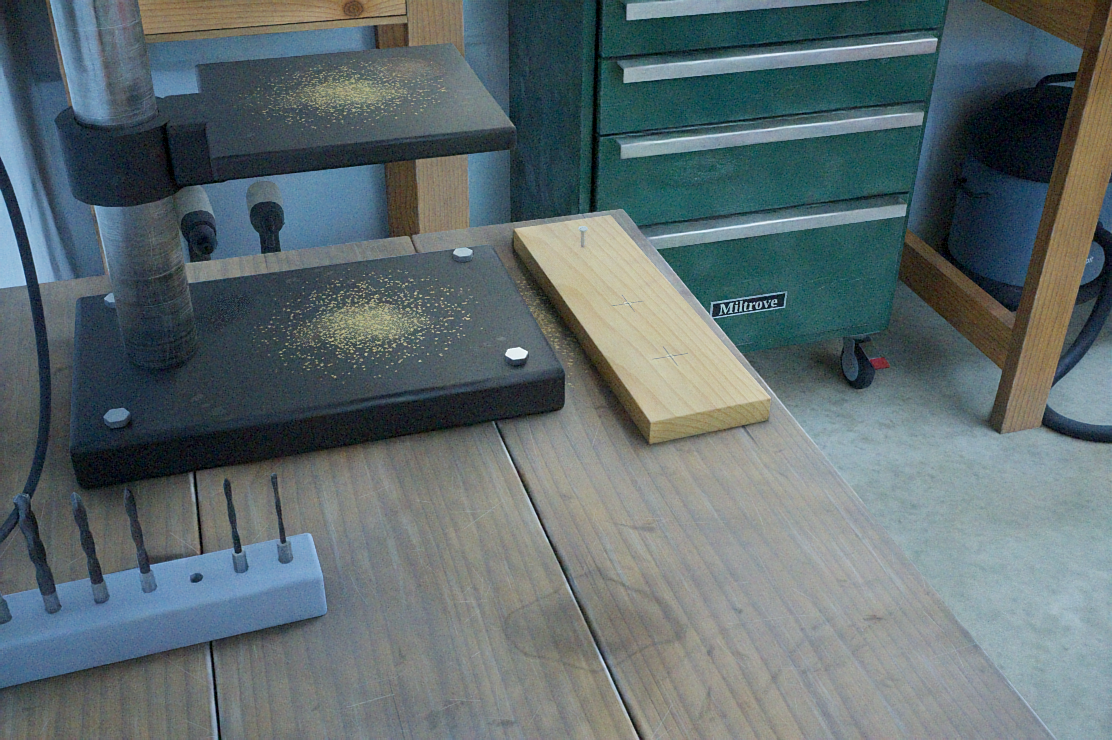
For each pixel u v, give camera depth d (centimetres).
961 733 60.6
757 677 63.5
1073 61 272.0
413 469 78.1
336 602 67.8
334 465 78.4
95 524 73.2
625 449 80.2
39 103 211.2
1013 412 225.4
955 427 229.7
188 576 65.1
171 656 64.3
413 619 66.8
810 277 219.9
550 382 81.9
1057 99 248.5
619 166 196.1
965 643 65.7
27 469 77.7
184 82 216.3
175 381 80.1
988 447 224.4
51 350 89.7
